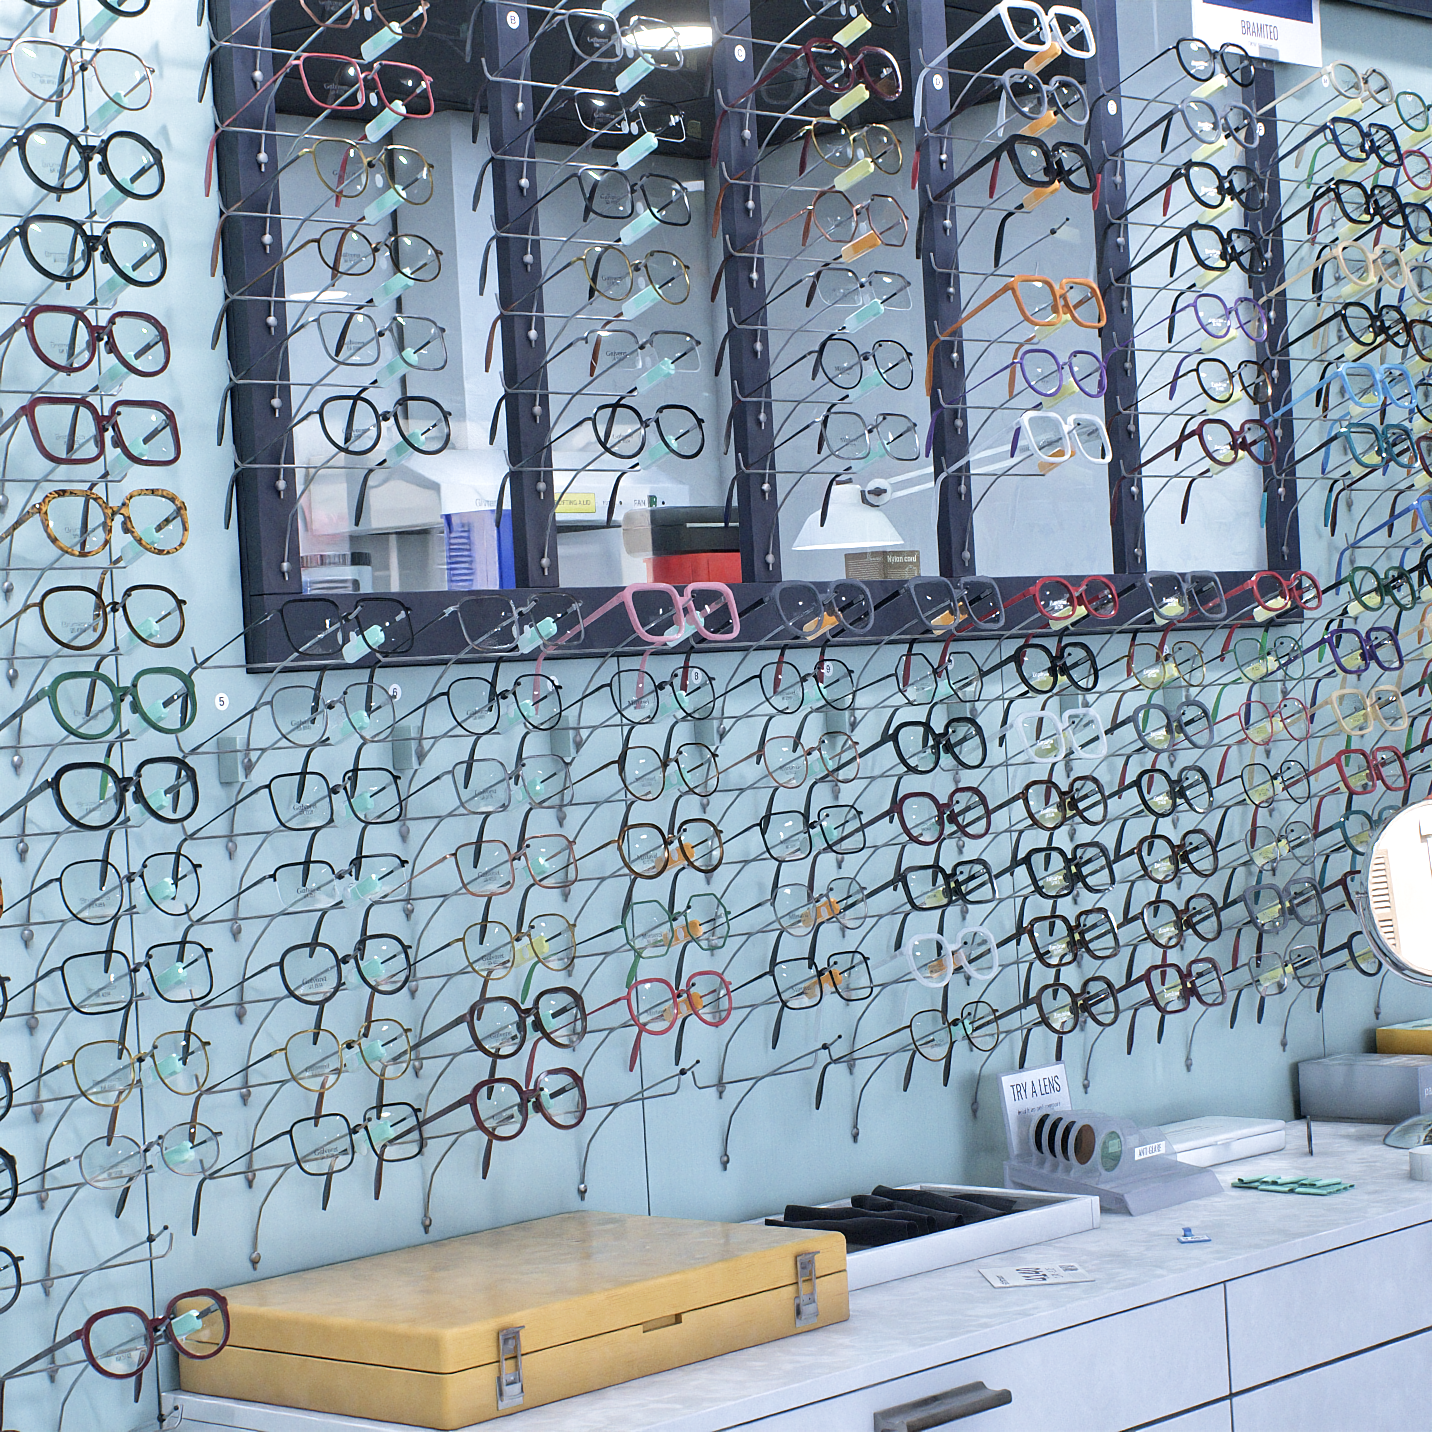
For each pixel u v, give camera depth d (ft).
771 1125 10.229
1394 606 12.930
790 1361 8.446
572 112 23.542
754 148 10.210
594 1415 7.945
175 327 8.675
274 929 8.842
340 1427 8.034
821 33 21.167
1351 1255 9.996
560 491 22.819
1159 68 12.551
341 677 9.042
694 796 10.033
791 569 25.506
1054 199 23.707
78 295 8.454
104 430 7.964
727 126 10.141
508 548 9.899
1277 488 12.222
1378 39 12.993
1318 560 12.553
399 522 22.301
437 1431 7.868
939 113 10.870
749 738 10.220
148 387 8.604
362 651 8.678
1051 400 10.898
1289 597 11.475
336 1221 8.961
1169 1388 9.303
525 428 9.462
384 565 23.399
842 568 25.166
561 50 21.245
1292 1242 9.760
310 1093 8.911
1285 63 12.511
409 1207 9.151
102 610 7.932
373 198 23.447
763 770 10.261
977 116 24.132
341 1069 8.401
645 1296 8.361
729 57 10.142
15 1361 8.202
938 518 10.866
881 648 10.689
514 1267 8.676
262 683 8.842
